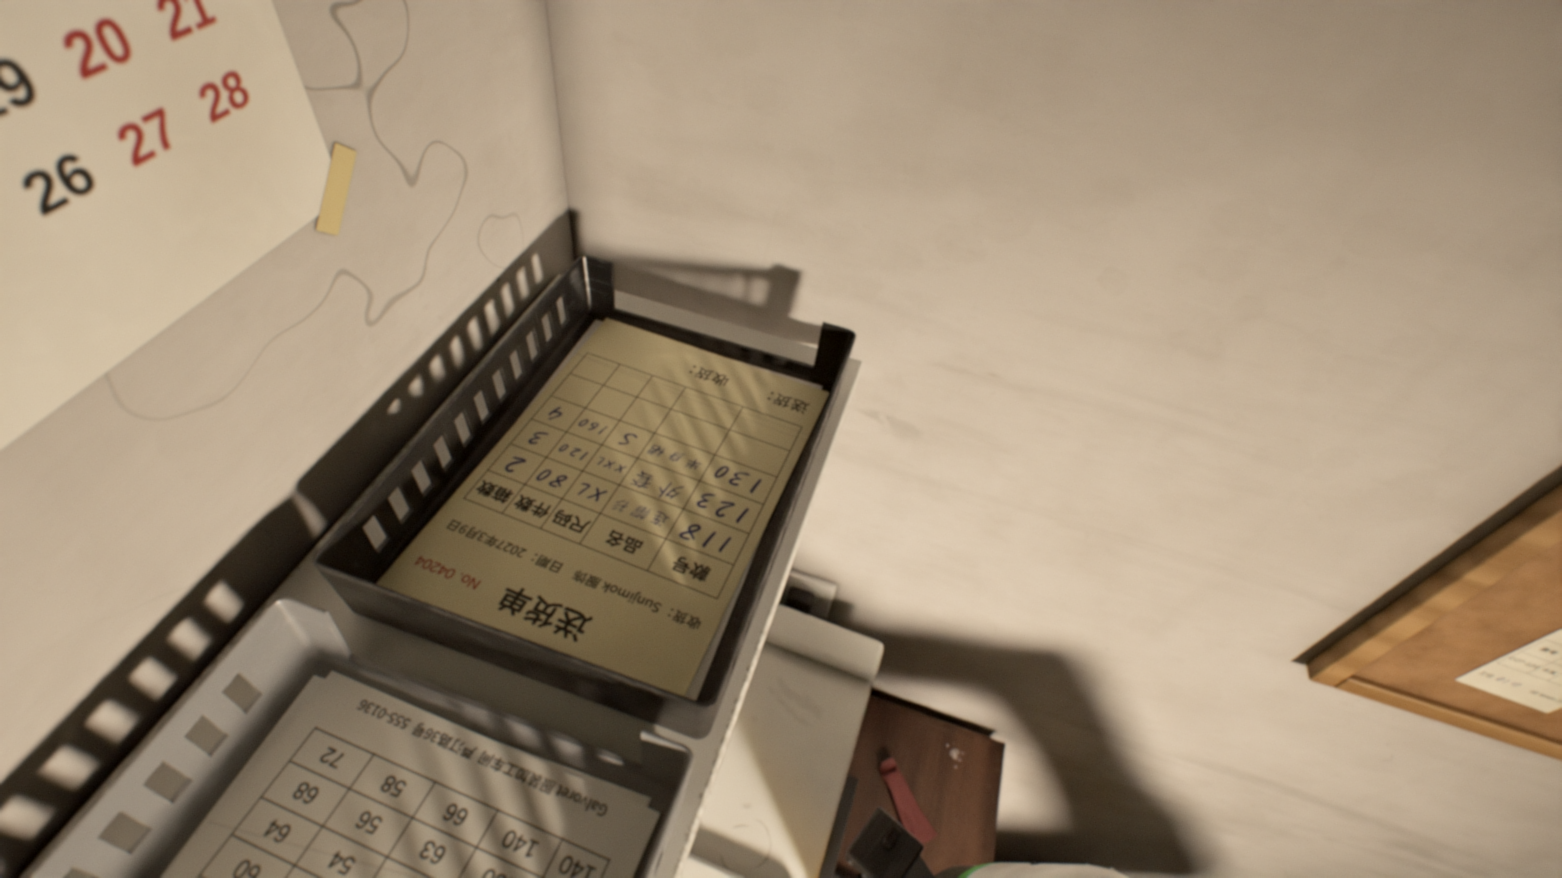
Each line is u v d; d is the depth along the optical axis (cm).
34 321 30.6
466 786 40.8
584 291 66.4
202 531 41.7
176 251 35.4
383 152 46.3
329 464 50.0
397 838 38.9
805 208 63.5
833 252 65.7
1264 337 58.8
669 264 72.3
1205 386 63.4
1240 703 92.2
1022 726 112.7
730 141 61.4
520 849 39.1
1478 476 61.4
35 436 32.0
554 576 49.8
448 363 59.7
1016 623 95.1
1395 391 58.6
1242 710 93.1
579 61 60.6
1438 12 42.4
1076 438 71.6
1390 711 84.7
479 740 42.5
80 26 29.1
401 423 56.1
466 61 51.2
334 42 40.6
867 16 51.7
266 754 41.0
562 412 59.5
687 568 51.2
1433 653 74.3
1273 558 74.3
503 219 61.1
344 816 39.3
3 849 36.1
